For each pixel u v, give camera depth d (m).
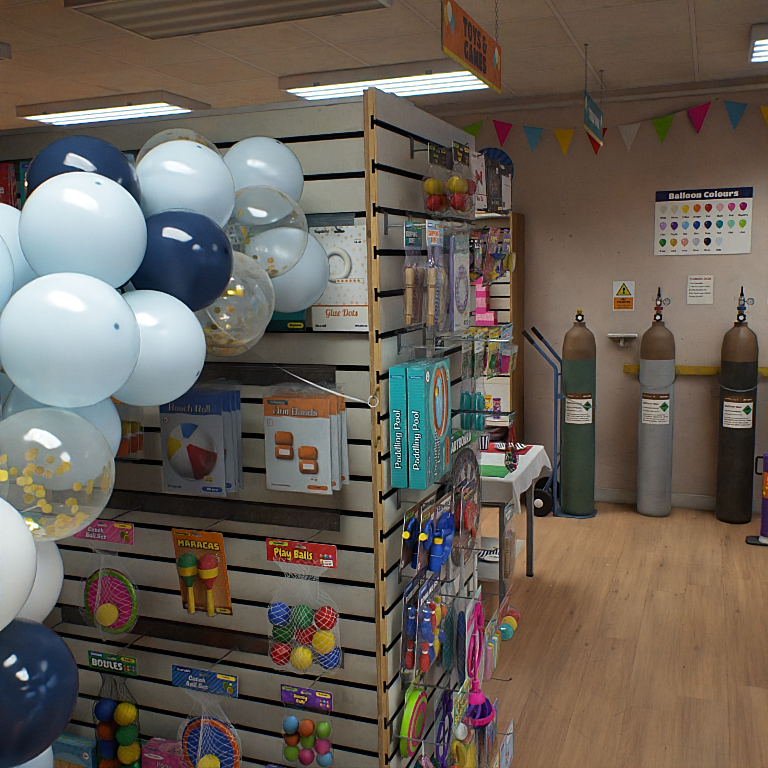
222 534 2.497
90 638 2.738
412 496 2.305
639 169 5.900
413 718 2.220
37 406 1.354
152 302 1.415
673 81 5.677
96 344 1.199
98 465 1.408
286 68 5.051
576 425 5.852
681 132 5.771
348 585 2.353
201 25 3.845
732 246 5.750
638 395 6.116
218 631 2.533
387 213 2.055
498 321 6.387
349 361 2.257
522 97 6.101
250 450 2.406
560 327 6.249
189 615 2.565
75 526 1.221
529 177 6.178
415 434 2.064
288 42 4.459
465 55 3.134
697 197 5.786
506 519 2.800
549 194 6.144
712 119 5.691
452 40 2.975
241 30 4.211
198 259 1.499
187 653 2.588
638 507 5.972
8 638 1.127
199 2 3.508
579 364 5.788
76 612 2.723
